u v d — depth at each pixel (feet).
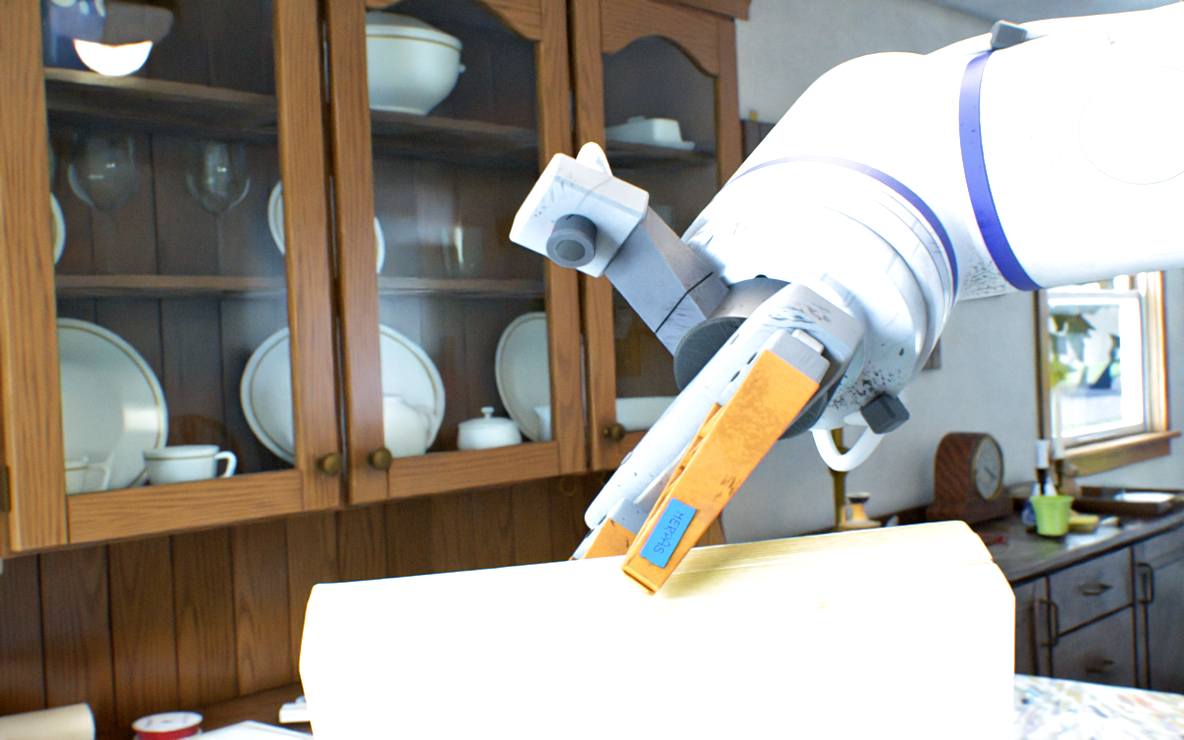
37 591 5.828
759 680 1.160
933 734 1.188
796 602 1.153
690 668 1.152
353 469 5.797
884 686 1.167
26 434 4.743
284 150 5.584
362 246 5.848
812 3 10.600
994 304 12.818
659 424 1.522
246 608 6.593
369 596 1.216
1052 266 1.698
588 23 6.948
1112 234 1.626
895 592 1.153
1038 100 1.627
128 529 5.021
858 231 1.566
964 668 1.164
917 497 11.669
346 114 5.798
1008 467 12.971
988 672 1.166
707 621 1.137
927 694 1.172
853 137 1.713
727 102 7.818
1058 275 1.717
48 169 4.821
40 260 4.792
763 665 1.154
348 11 5.816
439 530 7.516
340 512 7.019
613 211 1.573
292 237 5.586
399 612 1.188
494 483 6.402
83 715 5.603
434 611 1.185
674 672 1.153
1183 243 1.611
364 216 5.859
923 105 1.722
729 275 1.607
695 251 1.636
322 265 5.690
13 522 4.730
